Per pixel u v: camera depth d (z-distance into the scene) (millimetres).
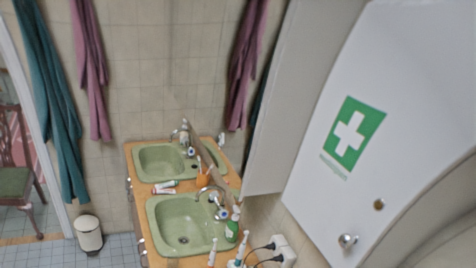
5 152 2470
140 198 1607
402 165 489
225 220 1464
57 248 2523
